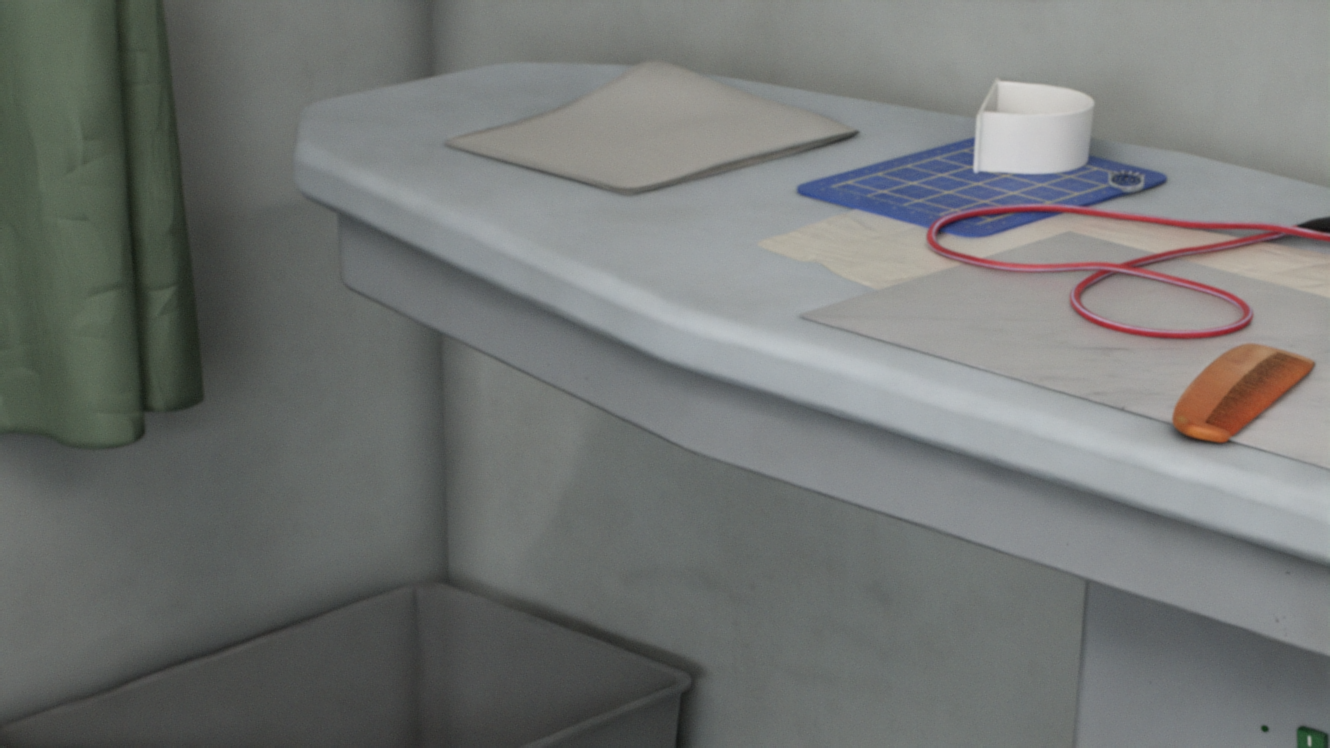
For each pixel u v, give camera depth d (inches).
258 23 95.55
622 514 104.18
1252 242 73.52
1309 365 65.73
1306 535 60.32
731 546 101.81
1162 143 86.19
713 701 105.10
